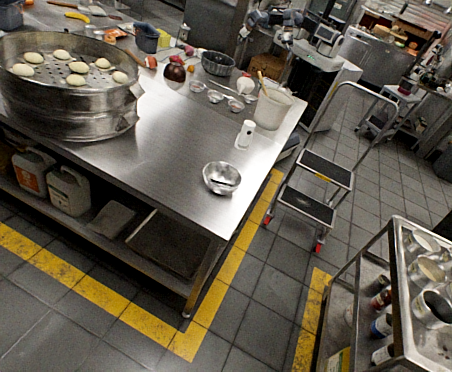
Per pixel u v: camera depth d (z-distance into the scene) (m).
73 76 1.137
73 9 2.131
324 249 2.237
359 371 1.124
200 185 1.162
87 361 1.277
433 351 0.966
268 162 1.437
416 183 3.557
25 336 1.275
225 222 1.058
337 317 1.633
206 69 2.010
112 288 1.538
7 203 1.710
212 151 1.359
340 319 1.630
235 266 1.875
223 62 2.162
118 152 1.156
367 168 3.450
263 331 1.618
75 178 1.429
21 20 1.686
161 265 1.433
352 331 1.252
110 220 1.581
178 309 1.563
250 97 1.902
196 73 1.967
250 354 1.507
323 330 1.544
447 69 3.982
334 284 1.800
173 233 1.598
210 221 1.039
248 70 3.703
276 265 1.982
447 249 1.370
